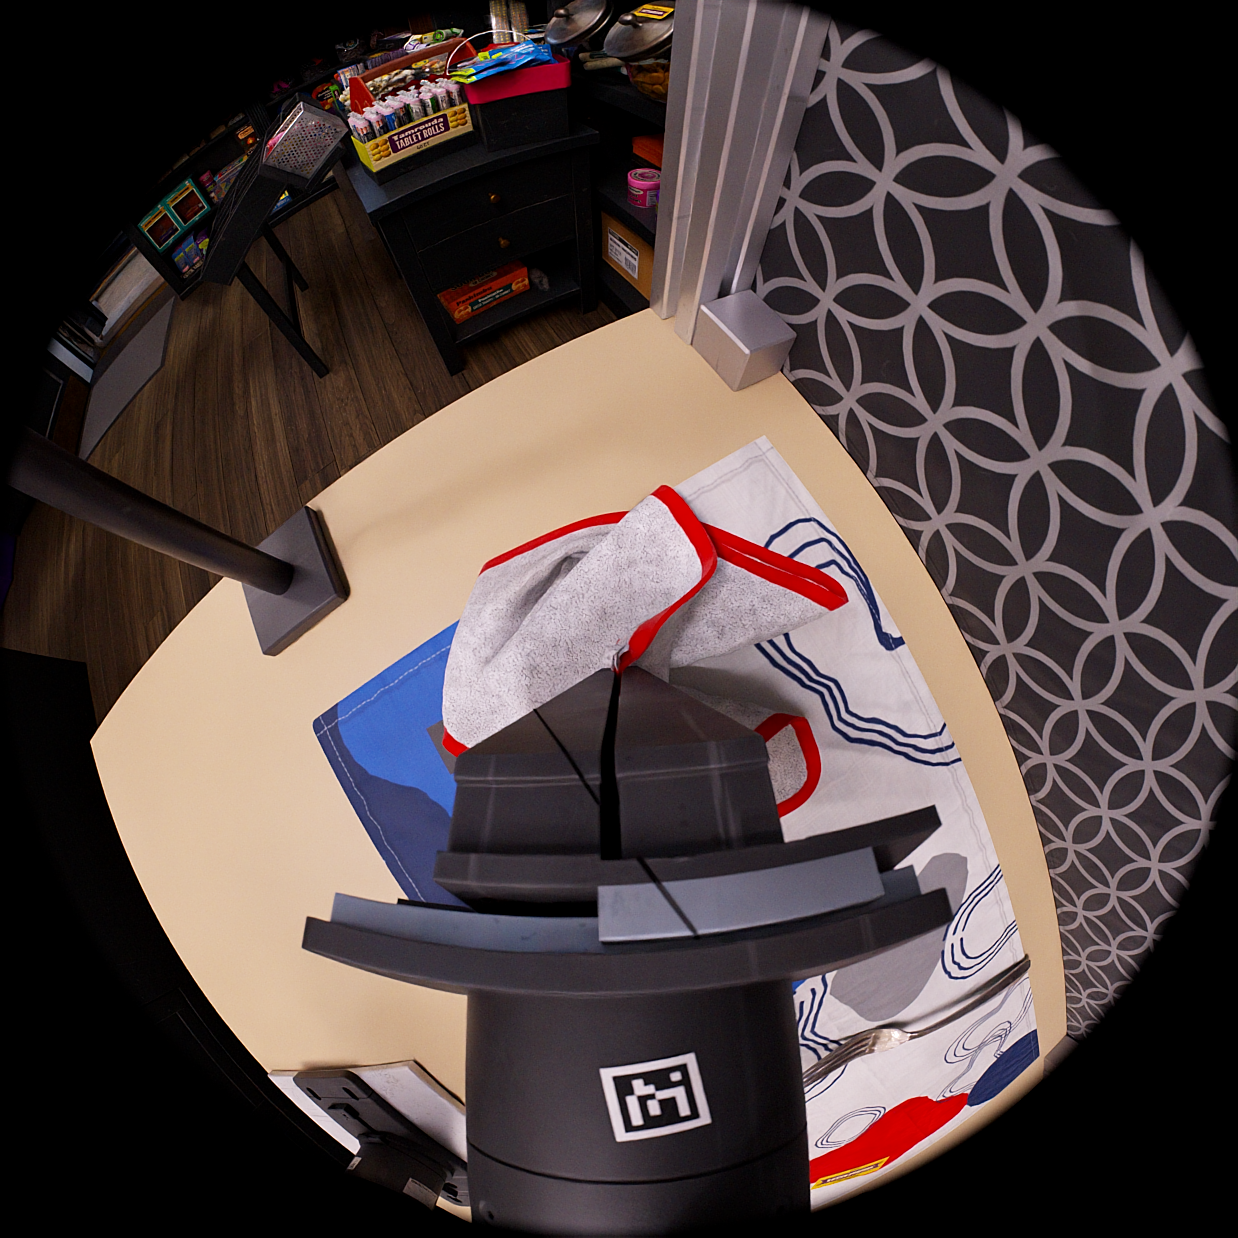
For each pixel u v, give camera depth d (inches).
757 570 8.20
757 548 8.57
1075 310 2.76
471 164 19.80
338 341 41.79
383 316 42.30
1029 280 3.12
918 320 5.36
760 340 7.96
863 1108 6.09
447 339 35.60
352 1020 6.70
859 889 2.05
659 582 7.75
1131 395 2.62
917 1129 5.52
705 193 5.47
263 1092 20.60
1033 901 7.24
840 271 6.03
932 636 8.45
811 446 9.10
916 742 8.05
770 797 2.72
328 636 8.30
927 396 6.22
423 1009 6.92
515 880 2.30
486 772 2.92
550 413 9.13
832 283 6.39
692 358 9.43
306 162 18.87
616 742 3.15
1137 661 4.00
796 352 8.57
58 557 37.22
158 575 36.85
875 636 8.40
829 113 3.46
